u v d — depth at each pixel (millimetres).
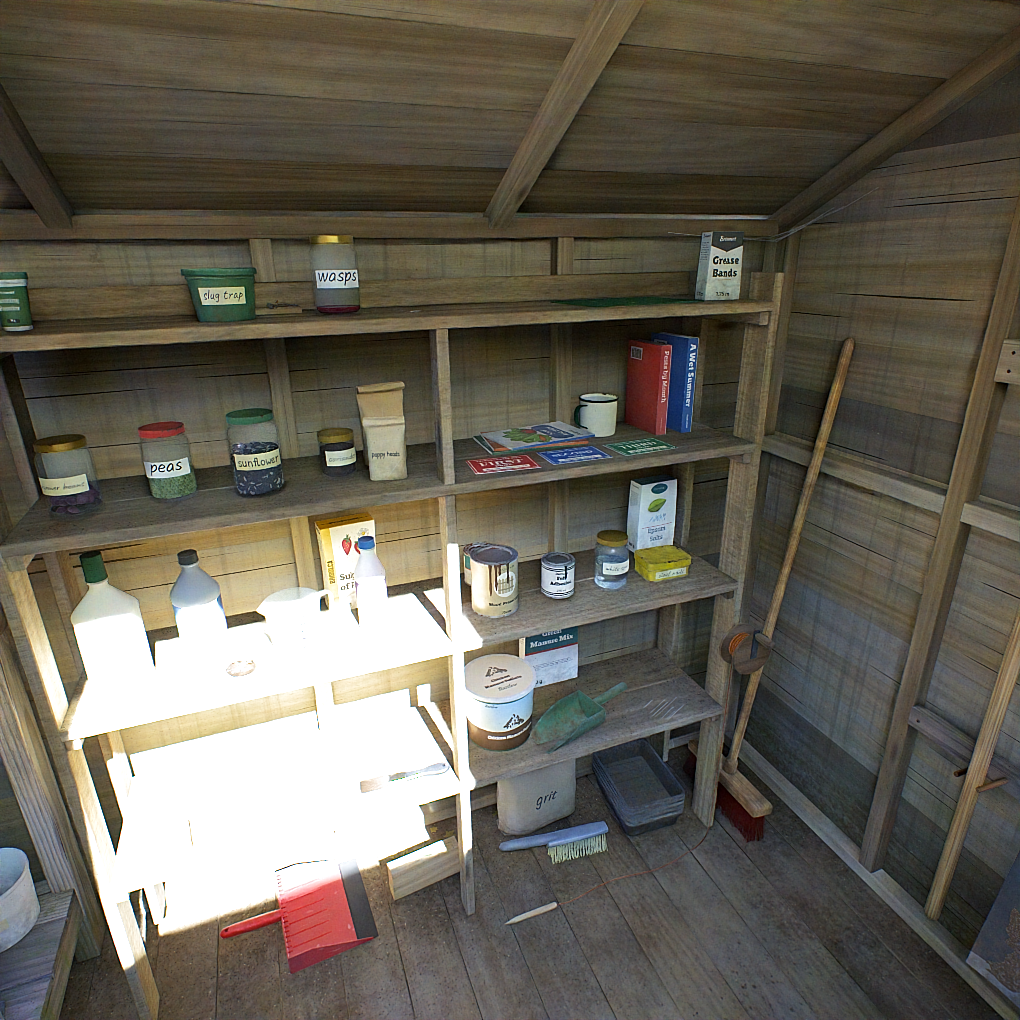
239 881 1585
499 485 1158
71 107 857
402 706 1635
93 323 994
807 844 1669
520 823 1680
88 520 993
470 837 1423
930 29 996
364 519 1330
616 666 1743
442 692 1665
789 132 1209
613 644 1823
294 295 1183
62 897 1331
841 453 1496
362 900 1539
